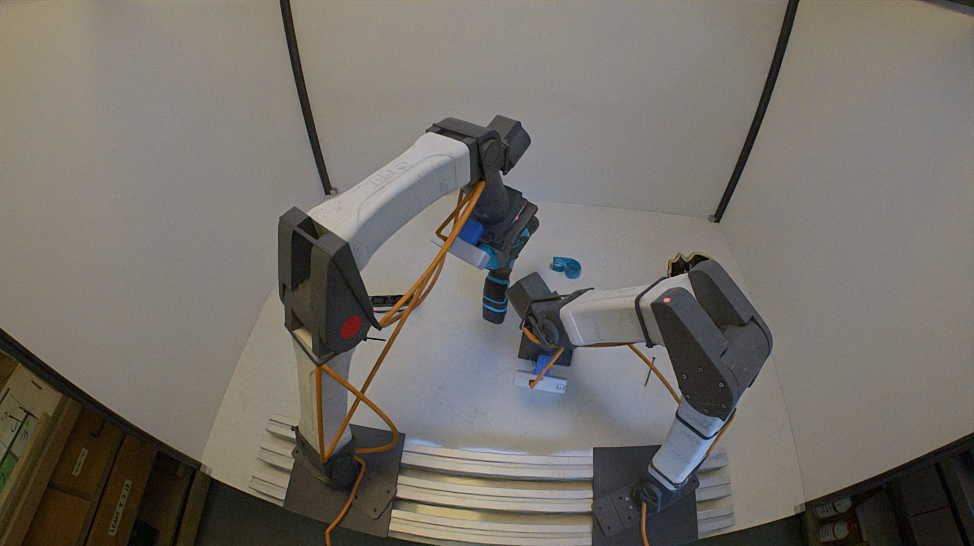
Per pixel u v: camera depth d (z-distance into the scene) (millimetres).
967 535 253
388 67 850
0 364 495
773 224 776
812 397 554
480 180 463
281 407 664
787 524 988
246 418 636
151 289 467
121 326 394
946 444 209
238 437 603
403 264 945
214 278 649
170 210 505
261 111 741
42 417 419
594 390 712
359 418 664
